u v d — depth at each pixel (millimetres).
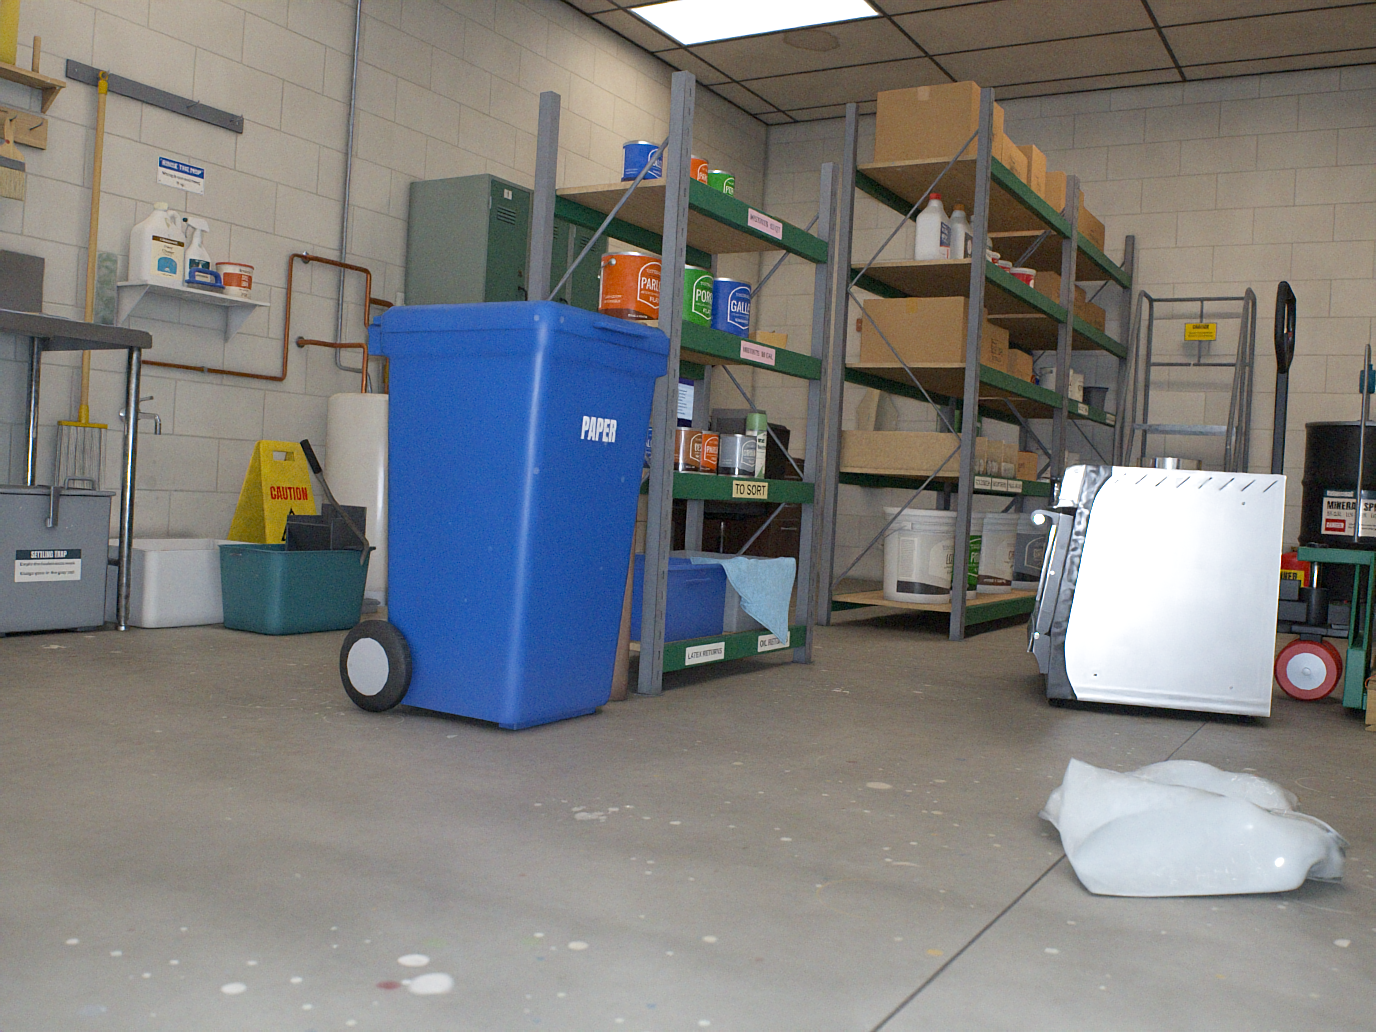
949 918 1525
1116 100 6997
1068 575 3162
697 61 6997
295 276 4854
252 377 4686
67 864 1521
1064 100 7151
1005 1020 1225
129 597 3640
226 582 3801
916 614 5625
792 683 3372
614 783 2130
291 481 4583
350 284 5106
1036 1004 1268
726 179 3460
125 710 2482
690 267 3358
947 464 4710
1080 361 7094
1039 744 2686
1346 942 1493
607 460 2646
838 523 7868
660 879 1620
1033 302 5225
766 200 8160
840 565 7858
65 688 2671
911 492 7618
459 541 2534
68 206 4009
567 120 6301
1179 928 1524
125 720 2387
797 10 6169
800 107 7734
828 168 3760
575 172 6387
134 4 4160
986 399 6044
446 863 1633
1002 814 2057
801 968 1338
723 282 3521
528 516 2453
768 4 6113
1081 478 3174
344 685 2661
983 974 1345
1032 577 6011
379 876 1562
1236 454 6185
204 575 3842
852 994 1273
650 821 1900
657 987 1265
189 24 4355
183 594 3780
